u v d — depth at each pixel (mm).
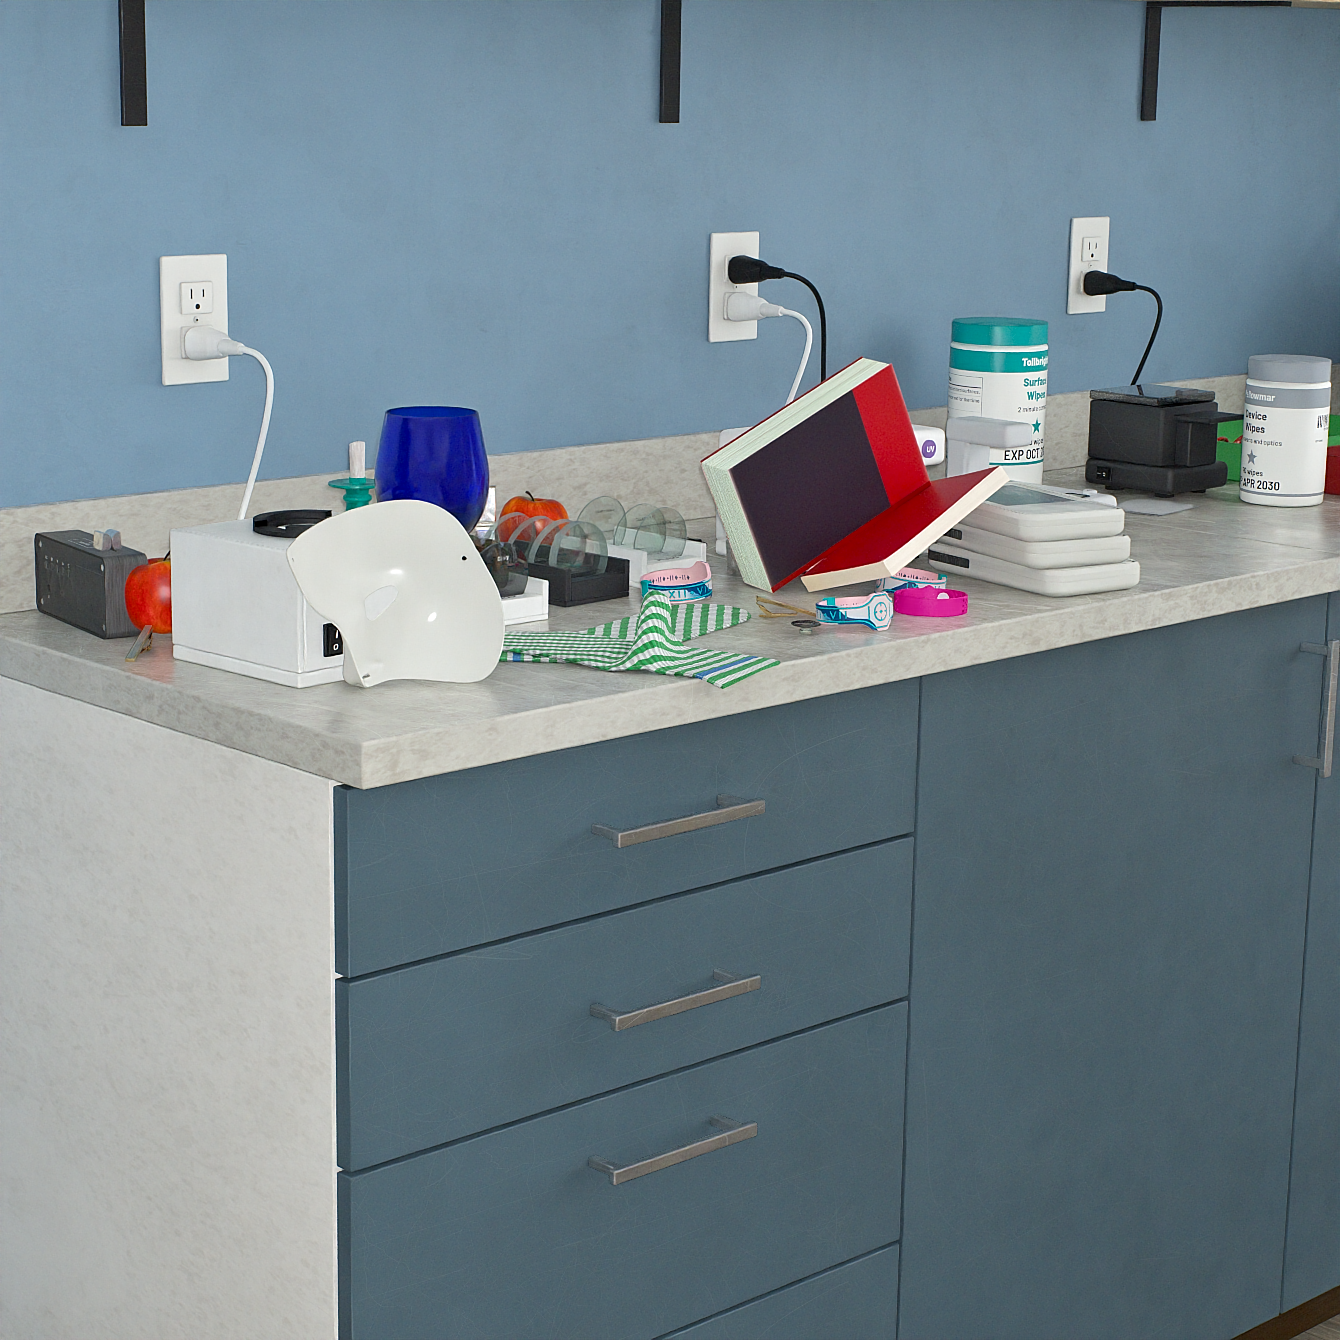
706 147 2934
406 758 2028
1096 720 2625
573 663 2271
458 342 2749
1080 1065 2699
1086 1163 2732
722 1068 2348
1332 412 3782
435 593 2199
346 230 2634
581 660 2256
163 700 2177
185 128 2495
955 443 2943
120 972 2277
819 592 2591
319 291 2624
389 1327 2138
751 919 2342
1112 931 2698
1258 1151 2943
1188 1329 2907
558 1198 2240
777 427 2565
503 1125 2194
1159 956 2759
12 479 2434
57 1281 2421
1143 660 2660
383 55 2630
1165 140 3464
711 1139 2294
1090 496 2884
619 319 2890
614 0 2814
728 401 3018
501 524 2717
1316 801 2909
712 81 2924
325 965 2069
